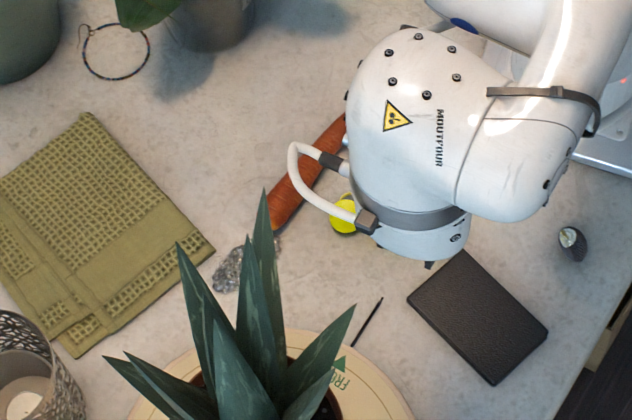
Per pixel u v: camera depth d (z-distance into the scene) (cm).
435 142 72.2
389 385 115.1
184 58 132.6
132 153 128.5
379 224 80.4
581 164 125.8
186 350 120.1
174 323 121.2
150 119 129.9
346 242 123.7
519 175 71.7
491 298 119.7
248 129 128.9
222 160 127.7
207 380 97.2
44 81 132.3
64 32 134.5
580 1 71.8
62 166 126.9
